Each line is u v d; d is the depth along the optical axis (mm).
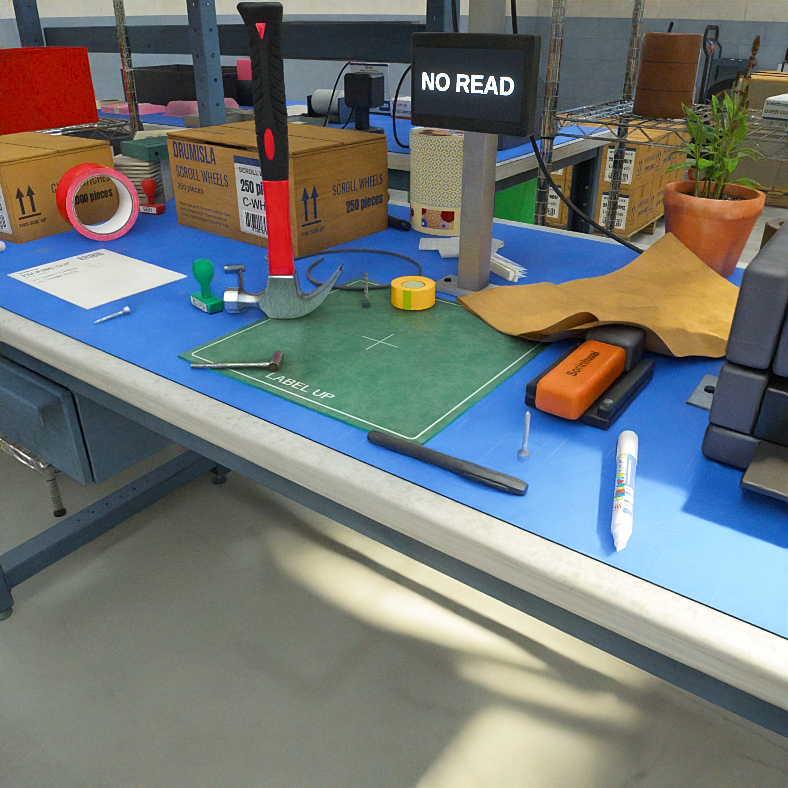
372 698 1375
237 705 1359
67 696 1370
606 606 435
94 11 3666
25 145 1149
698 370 700
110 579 1664
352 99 1846
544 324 789
